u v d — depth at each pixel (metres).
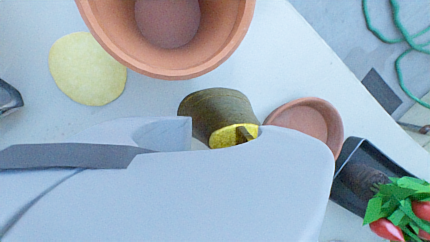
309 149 0.068
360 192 0.300
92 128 0.075
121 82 0.240
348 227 0.396
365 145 0.326
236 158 0.058
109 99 0.243
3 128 0.236
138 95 0.253
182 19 0.231
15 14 0.211
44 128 0.243
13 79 0.224
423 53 1.251
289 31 0.265
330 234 0.391
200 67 0.158
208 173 0.050
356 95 0.312
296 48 0.273
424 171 0.387
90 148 0.056
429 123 1.242
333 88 0.301
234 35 0.157
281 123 0.293
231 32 0.167
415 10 1.162
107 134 0.071
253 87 0.278
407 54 1.235
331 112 0.288
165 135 0.101
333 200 0.325
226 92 0.250
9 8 0.209
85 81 0.230
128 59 0.147
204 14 0.223
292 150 0.066
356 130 0.331
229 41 0.160
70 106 0.242
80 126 0.251
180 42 0.237
